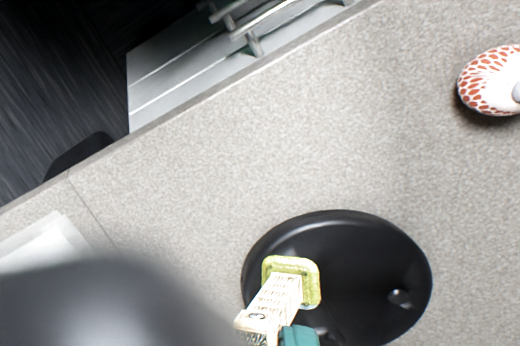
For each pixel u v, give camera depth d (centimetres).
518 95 46.2
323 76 53.5
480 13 49.7
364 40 51.8
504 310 60.6
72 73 131.3
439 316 62.1
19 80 134.1
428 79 52.4
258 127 56.4
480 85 48.0
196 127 57.4
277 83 54.4
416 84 52.7
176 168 59.6
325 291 60.0
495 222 56.9
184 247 63.4
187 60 82.1
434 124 53.9
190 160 58.9
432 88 52.7
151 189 61.0
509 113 48.4
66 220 64.4
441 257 59.3
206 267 64.1
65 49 129.2
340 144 55.9
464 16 50.0
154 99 75.8
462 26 50.3
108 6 123.9
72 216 64.0
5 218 65.6
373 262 57.8
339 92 53.9
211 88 57.8
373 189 57.3
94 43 127.6
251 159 57.9
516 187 55.3
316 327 52.2
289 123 55.8
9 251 67.5
